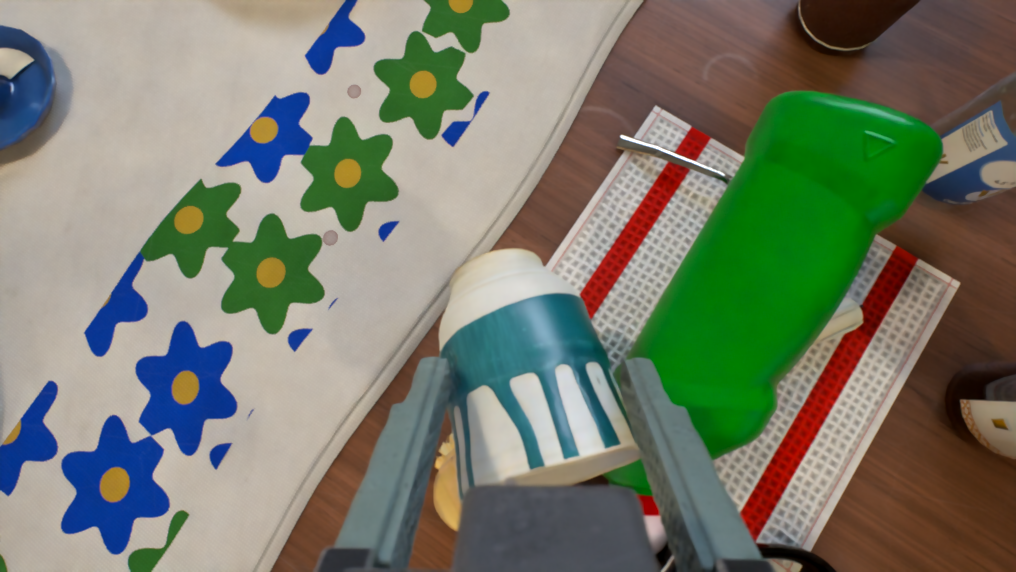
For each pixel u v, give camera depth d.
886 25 0.359
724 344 0.273
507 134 0.393
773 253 0.264
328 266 0.380
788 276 0.260
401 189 0.388
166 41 0.418
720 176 0.366
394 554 0.122
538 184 0.386
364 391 0.363
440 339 0.238
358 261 0.380
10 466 0.363
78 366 0.374
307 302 0.376
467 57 0.405
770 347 0.264
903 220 0.372
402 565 0.127
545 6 0.410
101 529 0.353
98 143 0.404
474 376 0.208
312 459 0.356
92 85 0.414
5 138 0.400
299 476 0.354
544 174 0.388
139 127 0.406
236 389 0.366
